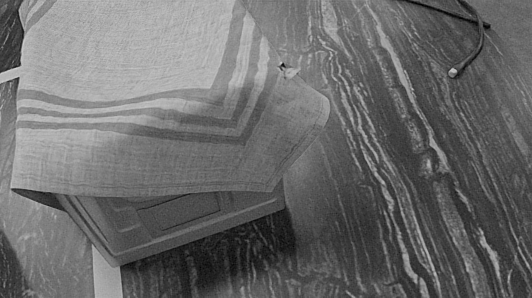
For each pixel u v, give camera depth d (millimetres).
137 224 415
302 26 698
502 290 410
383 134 549
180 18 420
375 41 665
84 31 429
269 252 459
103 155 305
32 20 417
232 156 365
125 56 403
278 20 712
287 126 353
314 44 667
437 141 537
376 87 601
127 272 452
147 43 413
